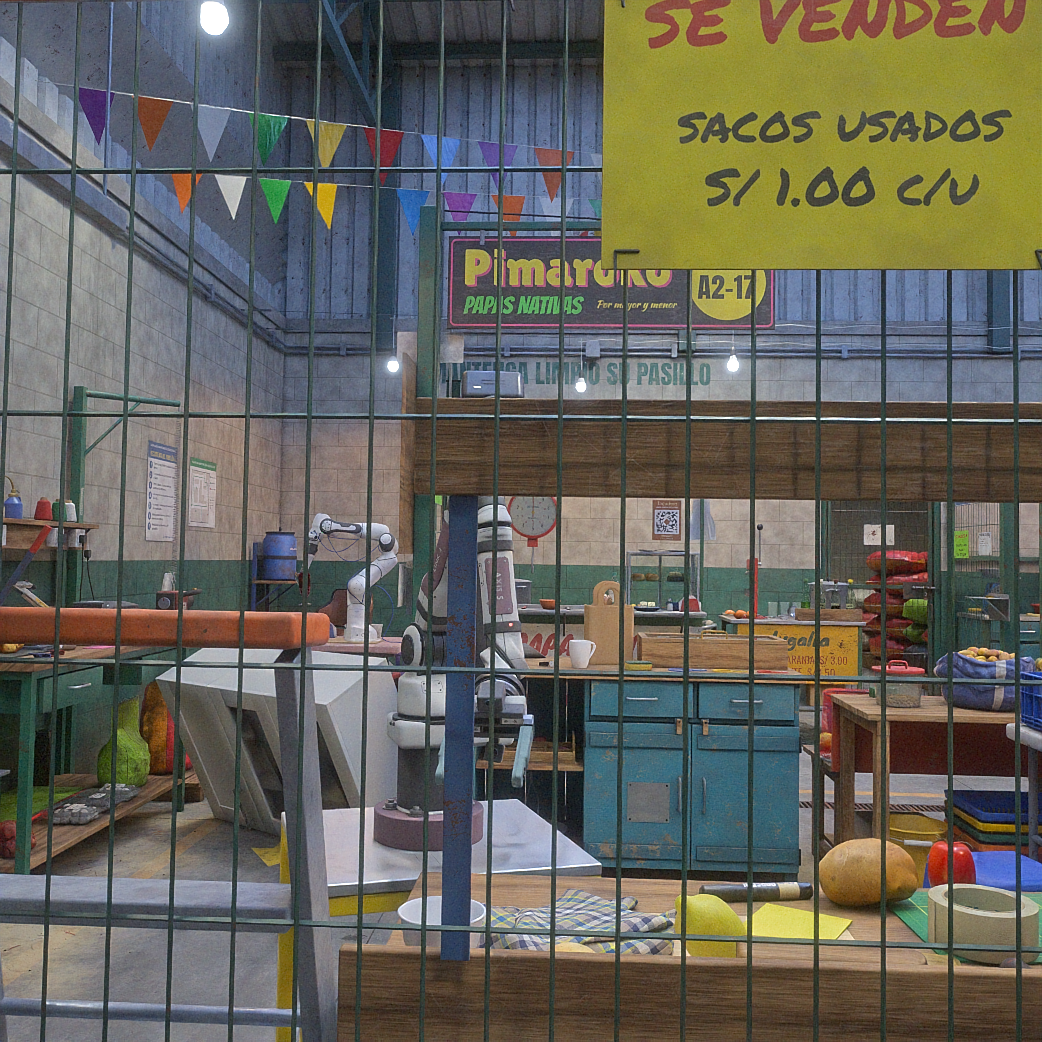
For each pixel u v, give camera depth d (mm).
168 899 888
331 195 5818
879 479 817
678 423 827
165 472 6362
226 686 4286
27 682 3532
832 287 8839
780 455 822
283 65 9140
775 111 793
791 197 790
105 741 5602
